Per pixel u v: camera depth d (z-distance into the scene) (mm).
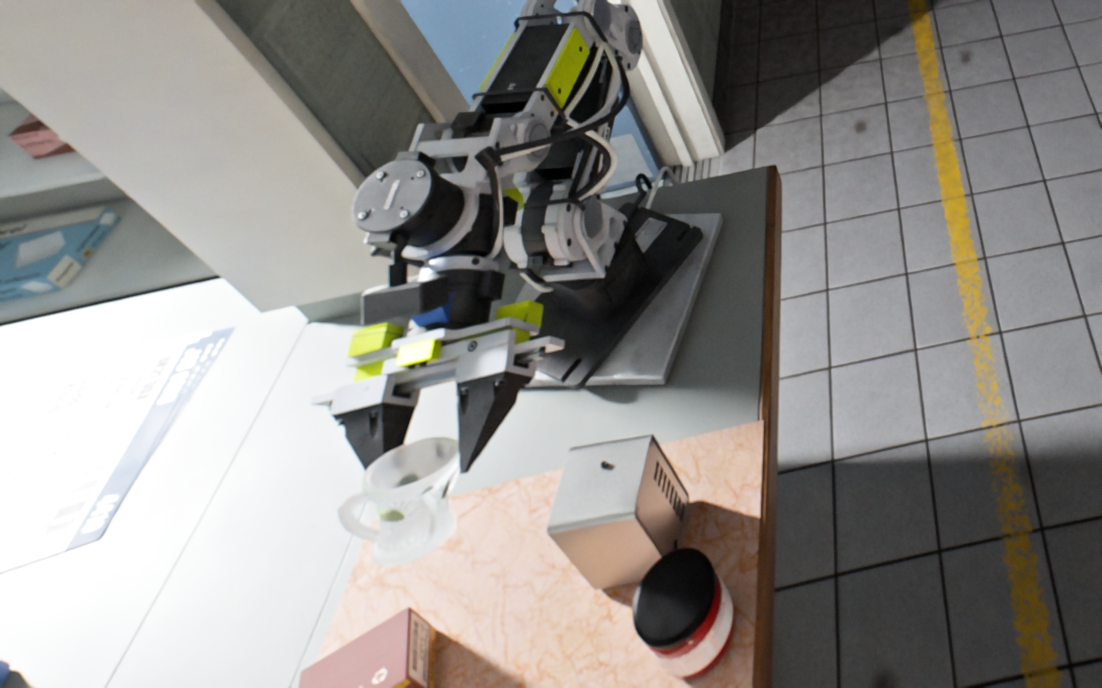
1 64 850
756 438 941
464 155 837
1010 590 1670
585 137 940
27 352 1166
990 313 2087
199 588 923
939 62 2773
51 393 1115
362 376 789
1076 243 2204
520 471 954
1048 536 1726
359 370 792
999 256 2202
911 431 1903
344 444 1008
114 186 2611
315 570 916
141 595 929
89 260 2477
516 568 883
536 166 904
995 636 1623
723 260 1119
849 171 2473
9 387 1131
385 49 1101
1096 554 1696
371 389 771
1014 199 2329
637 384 1005
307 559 925
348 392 775
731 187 1209
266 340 1126
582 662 819
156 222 2549
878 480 1839
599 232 1004
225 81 889
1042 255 2189
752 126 2657
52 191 2592
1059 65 2696
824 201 2404
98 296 2385
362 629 868
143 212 2585
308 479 985
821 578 1725
